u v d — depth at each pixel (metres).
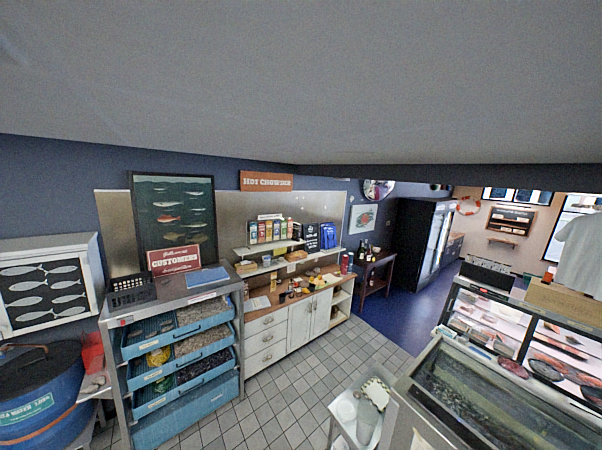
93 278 1.323
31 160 1.238
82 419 1.432
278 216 2.407
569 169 0.879
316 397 2.114
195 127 0.628
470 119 0.384
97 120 0.622
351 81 0.263
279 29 0.177
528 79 0.232
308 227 2.769
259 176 2.159
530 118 0.358
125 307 1.302
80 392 1.261
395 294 4.128
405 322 3.327
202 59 0.234
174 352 1.690
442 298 4.097
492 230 5.614
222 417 1.892
